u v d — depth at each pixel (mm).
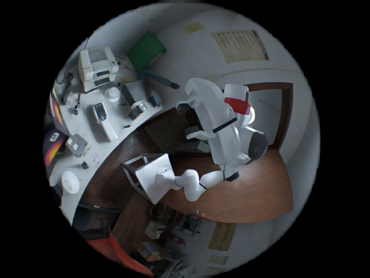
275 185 283
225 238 521
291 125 239
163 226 814
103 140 256
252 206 323
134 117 389
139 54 299
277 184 270
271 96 710
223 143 112
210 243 565
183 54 362
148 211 929
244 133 190
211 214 480
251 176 547
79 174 112
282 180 243
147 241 540
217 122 117
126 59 305
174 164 1309
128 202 725
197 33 186
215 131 114
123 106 360
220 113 128
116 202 579
